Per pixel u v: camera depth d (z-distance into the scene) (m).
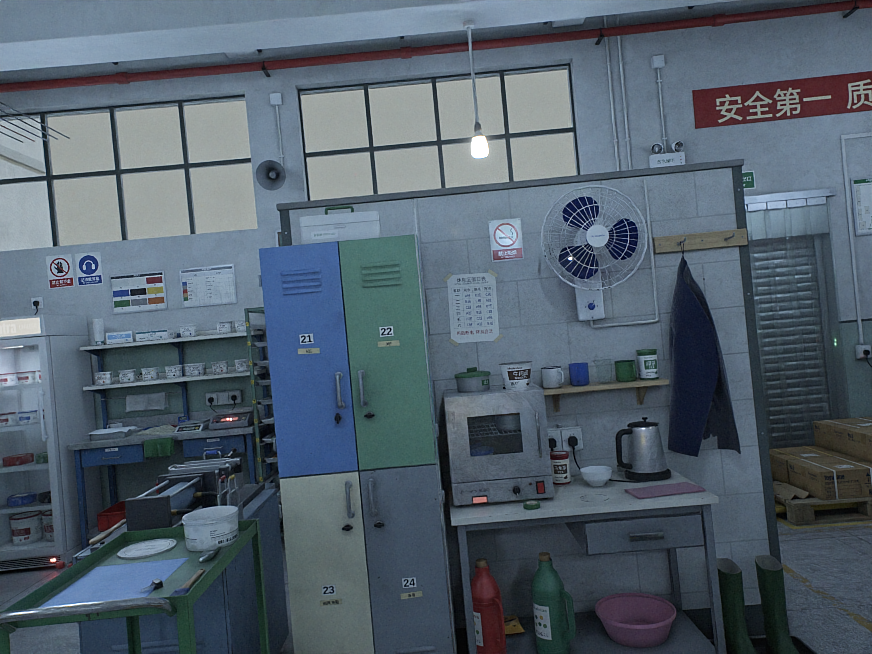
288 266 2.485
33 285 5.372
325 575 2.475
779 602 2.674
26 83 5.251
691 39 5.329
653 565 2.918
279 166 5.102
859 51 5.314
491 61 5.345
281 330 2.483
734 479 2.917
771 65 5.321
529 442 2.542
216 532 2.116
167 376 5.104
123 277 5.359
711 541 2.427
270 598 2.939
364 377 2.479
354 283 2.481
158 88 5.372
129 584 1.874
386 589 2.472
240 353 5.347
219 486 2.569
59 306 5.368
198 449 4.825
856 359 5.297
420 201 2.940
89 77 5.248
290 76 5.361
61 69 5.381
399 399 2.477
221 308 5.354
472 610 2.435
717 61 5.326
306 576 2.476
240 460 3.048
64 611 1.578
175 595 1.723
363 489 2.476
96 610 1.578
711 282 2.923
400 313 2.479
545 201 2.934
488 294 2.932
